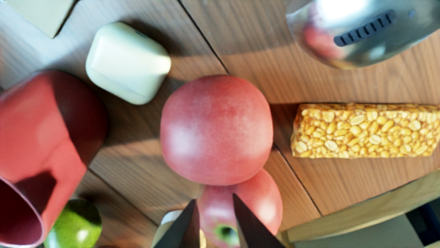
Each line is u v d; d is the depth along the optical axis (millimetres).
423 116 173
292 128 201
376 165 219
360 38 108
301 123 182
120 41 147
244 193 174
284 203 251
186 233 87
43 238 135
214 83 139
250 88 143
